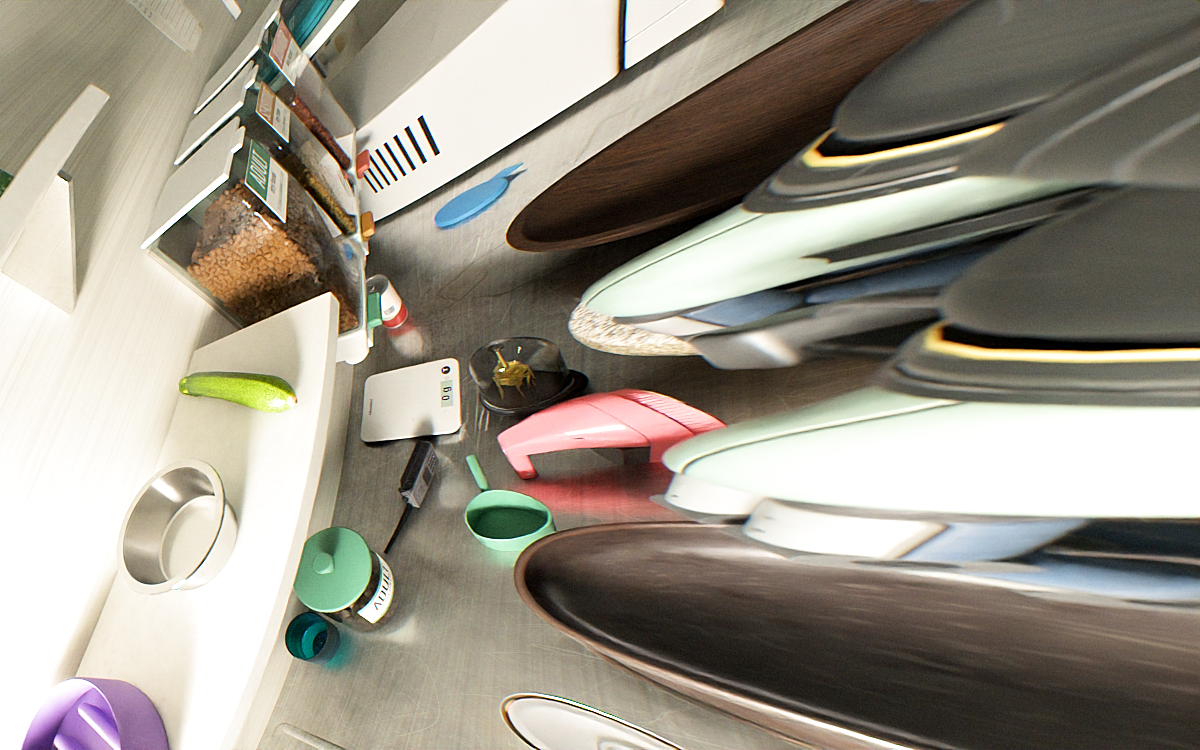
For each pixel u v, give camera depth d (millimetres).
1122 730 205
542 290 445
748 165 393
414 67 557
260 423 397
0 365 480
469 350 496
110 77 586
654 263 189
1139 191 111
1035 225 194
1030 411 125
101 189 549
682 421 288
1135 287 108
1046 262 113
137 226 566
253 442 396
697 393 339
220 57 744
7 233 232
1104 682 209
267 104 433
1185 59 98
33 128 516
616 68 509
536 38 496
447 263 571
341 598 469
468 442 463
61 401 505
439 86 533
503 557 376
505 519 386
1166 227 109
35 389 494
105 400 527
